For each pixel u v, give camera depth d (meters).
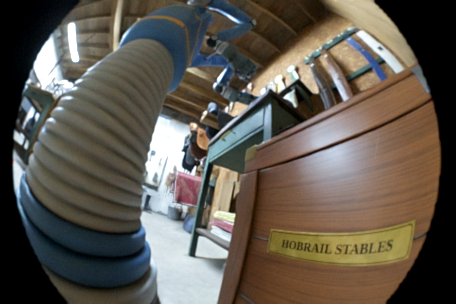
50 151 0.096
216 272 0.593
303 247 0.124
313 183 0.151
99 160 0.192
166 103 3.026
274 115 0.517
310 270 0.101
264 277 0.149
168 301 0.240
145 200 2.440
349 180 0.107
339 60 0.638
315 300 0.068
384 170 0.068
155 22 0.284
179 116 3.546
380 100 0.075
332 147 0.139
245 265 0.192
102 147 0.197
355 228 0.081
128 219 0.251
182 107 3.210
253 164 0.285
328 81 0.750
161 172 2.894
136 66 0.279
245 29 0.668
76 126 0.148
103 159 0.197
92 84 0.177
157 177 2.725
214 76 2.352
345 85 0.559
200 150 2.324
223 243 0.533
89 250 0.109
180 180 1.748
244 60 0.698
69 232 0.086
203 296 0.329
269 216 0.198
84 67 1.568
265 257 0.168
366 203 0.080
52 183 0.086
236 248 0.224
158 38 0.331
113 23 0.759
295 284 0.104
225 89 0.906
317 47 0.796
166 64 0.388
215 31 1.481
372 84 0.397
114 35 0.991
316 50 0.859
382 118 0.074
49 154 0.090
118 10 0.590
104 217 0.183
